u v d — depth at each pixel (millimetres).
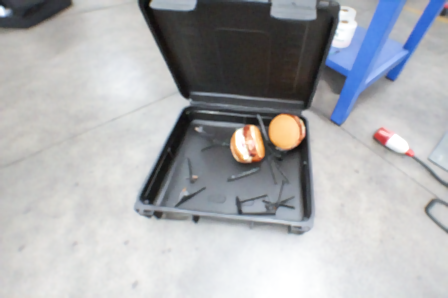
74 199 640
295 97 789
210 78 745
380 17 559
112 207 628
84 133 807
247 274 531
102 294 495
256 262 549
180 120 777
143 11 520
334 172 735
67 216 607
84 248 556
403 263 560
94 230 585
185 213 546
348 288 520
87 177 688
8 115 853
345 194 683
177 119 756
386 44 1012
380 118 922
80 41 1264
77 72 1060
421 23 895
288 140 702
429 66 1224
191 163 734
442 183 714
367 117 923
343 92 773
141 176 698
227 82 754
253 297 502
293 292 511
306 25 545
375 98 1012
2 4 1490
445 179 733
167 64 658
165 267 535
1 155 730
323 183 706
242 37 593
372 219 633
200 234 588
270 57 644
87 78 1031
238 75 720
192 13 547
